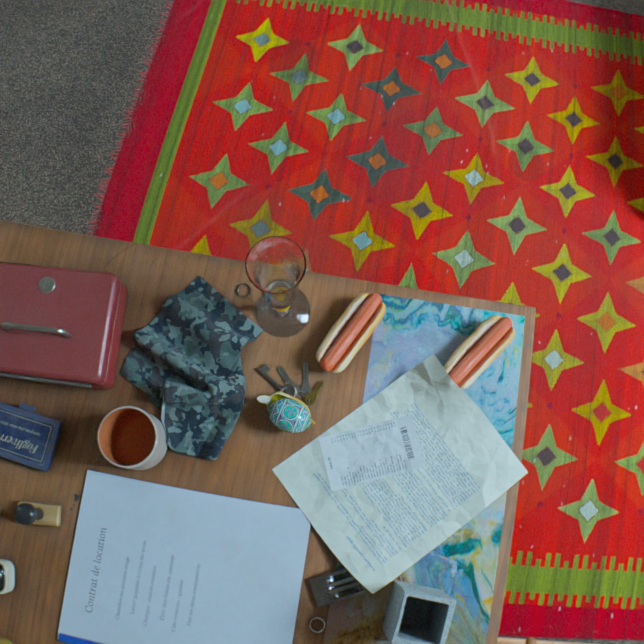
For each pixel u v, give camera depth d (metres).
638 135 1.977
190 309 1.018
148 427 0.973
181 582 0.899
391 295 1.044
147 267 1.055
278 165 1.929
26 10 2.118
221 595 0.894
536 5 2.130
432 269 1.833
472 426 0.972
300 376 1.002
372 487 0.949
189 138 1.955
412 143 1.956
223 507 0.935
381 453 0.964
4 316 0.952
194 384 0.983
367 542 0.920
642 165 1.944
